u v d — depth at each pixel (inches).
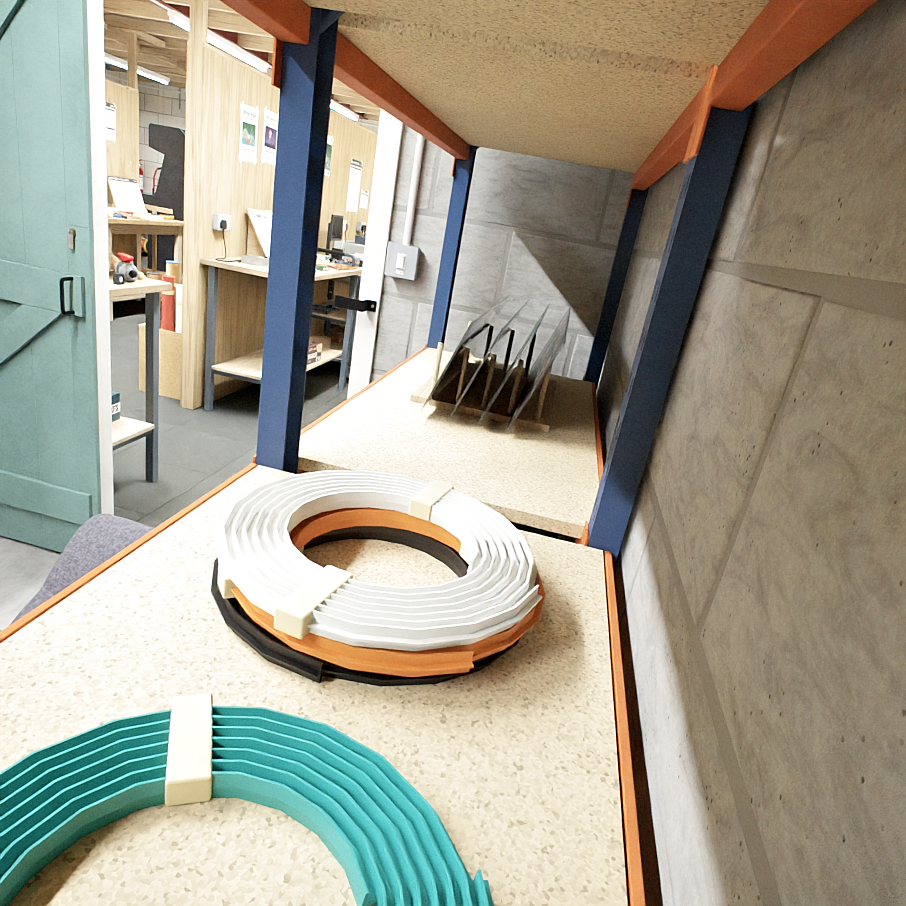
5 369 82.99
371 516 25.64
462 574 24.22
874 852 7.78
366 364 73.82
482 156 64.84
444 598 19.19
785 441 13.53
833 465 11.14
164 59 286.61
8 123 72.27
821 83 16.59
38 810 12.49
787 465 13.13
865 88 13.57
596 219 64.56
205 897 12.19
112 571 21.27
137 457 125.75
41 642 17.69
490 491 33.29
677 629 18.19
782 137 19.05
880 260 11.14
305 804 13.69
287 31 23.33
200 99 132.40
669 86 26.34
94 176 76.12
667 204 43.51
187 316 148.59
